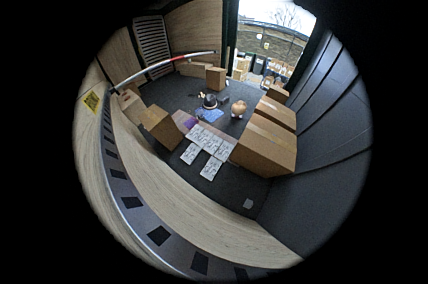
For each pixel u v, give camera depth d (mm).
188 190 404
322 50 279
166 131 531
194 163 647
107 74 561
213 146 708
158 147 689
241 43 3018
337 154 164
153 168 312
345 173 104
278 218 280
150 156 422
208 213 262
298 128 592
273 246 123
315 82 450
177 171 596
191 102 1066
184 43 1193
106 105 214
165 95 1174
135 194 94
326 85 304
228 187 564
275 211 339
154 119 450
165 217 110
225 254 75
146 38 748
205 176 573
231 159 648
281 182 478
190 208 223
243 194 537
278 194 425
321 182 193
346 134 143
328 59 240
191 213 195
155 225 67
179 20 702
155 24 630
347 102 143
